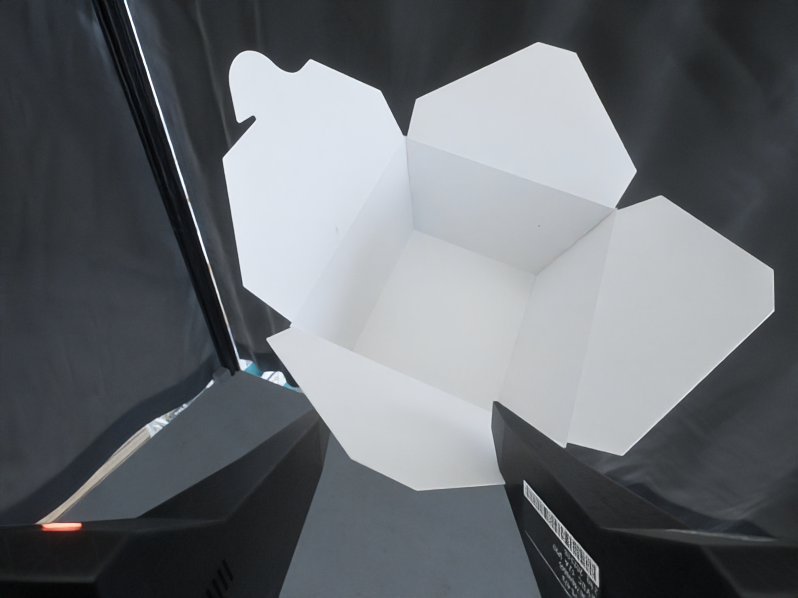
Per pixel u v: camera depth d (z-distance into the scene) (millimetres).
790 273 268
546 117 183
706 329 125
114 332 451
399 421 116
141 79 380
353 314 206
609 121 177
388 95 306
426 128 201
